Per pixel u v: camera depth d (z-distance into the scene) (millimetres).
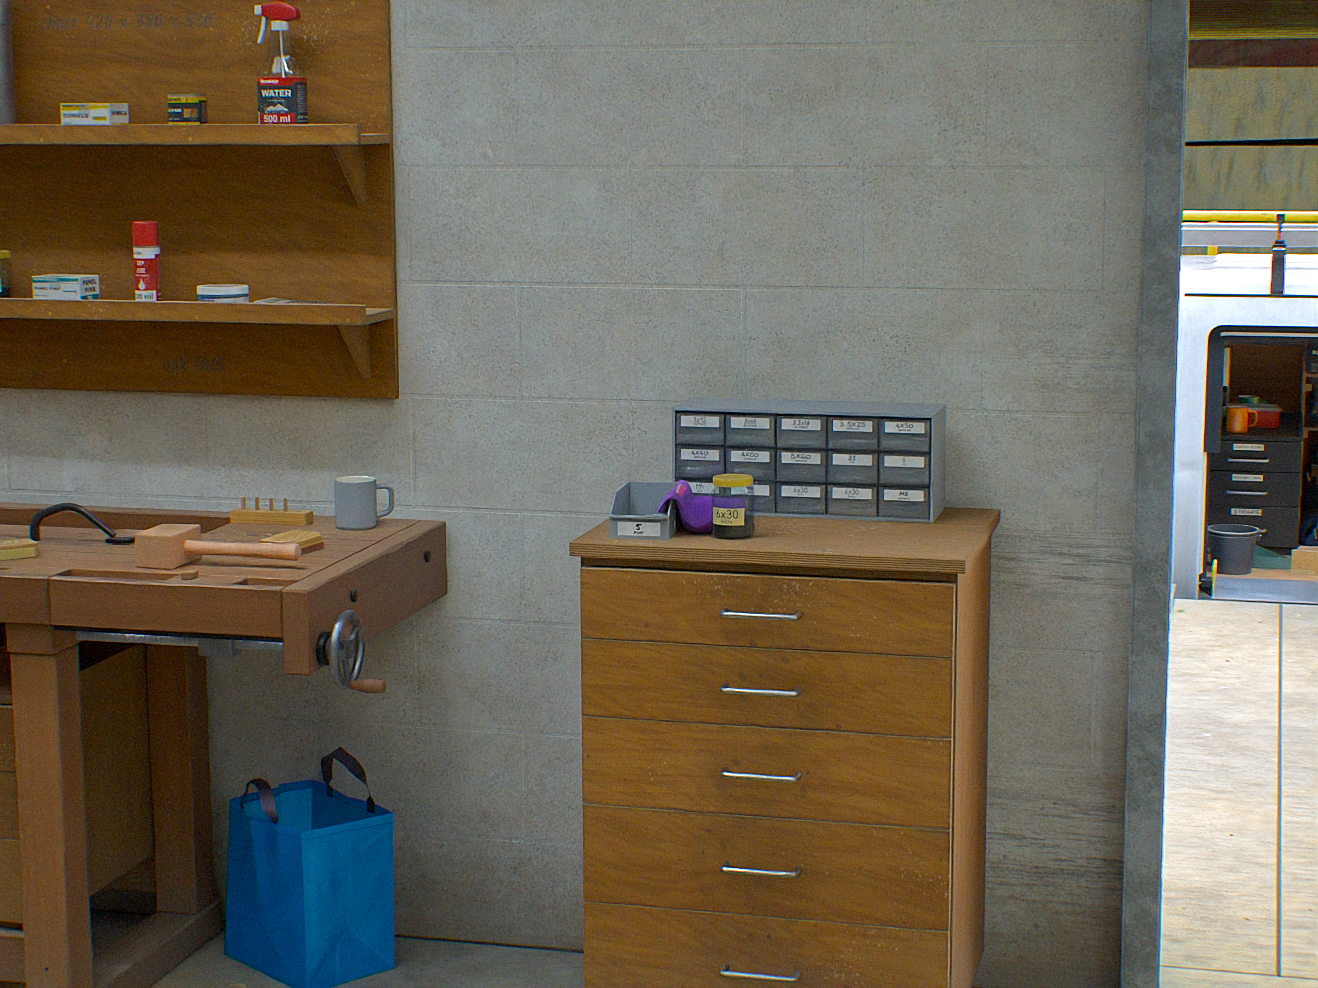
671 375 4565
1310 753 6230
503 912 4835
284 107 4545
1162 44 4128
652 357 4569
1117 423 4365
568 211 4565
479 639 4753
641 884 4189
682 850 4159
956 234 4384
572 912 4797
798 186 4444
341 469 4770
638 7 4467
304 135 4476
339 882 4599
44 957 4322
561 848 4780
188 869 4810
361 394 4709
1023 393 4400
